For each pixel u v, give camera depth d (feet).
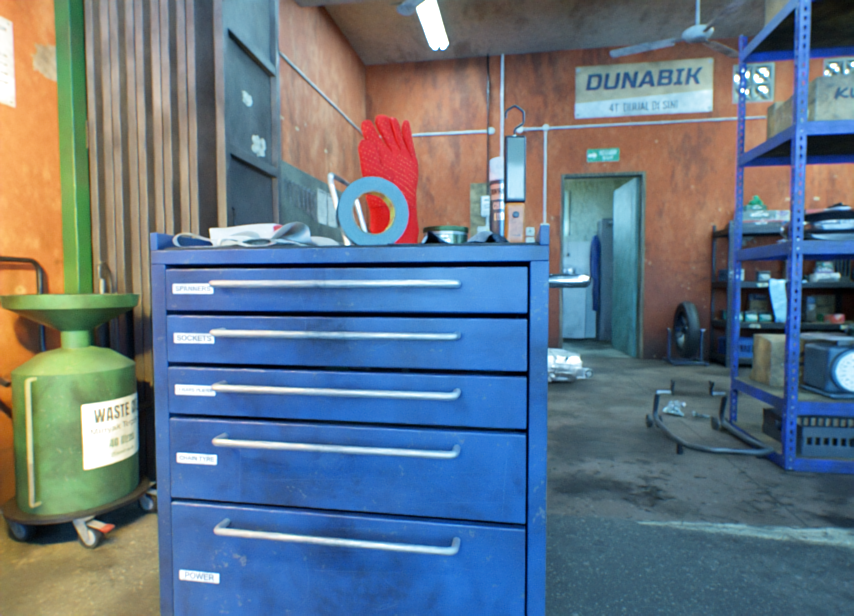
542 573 2.637
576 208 26.238
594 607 4.217
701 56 17.668
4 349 5.959
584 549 5.145
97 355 5.448
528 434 2.684
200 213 6.578
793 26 7.967
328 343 2.754
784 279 17.211
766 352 8.481
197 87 6.497
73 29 6.578
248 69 7.290
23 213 6.173
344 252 2.734
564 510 6.039
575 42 17.860
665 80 17.895
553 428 9.514
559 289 18.869
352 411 2.749
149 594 4.409
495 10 15.790
